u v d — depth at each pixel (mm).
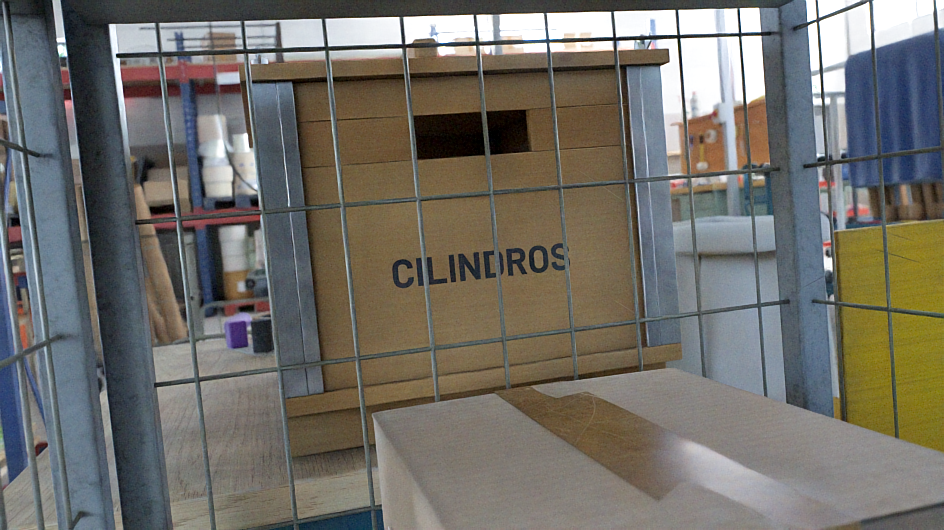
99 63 469
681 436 371
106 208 472
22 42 435
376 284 636
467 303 656
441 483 338
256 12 471
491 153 1107
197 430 775
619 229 688
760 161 6381
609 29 11144
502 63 645
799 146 592
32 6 421
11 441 1994
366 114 630
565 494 310
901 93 2221
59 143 442
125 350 478
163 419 838
